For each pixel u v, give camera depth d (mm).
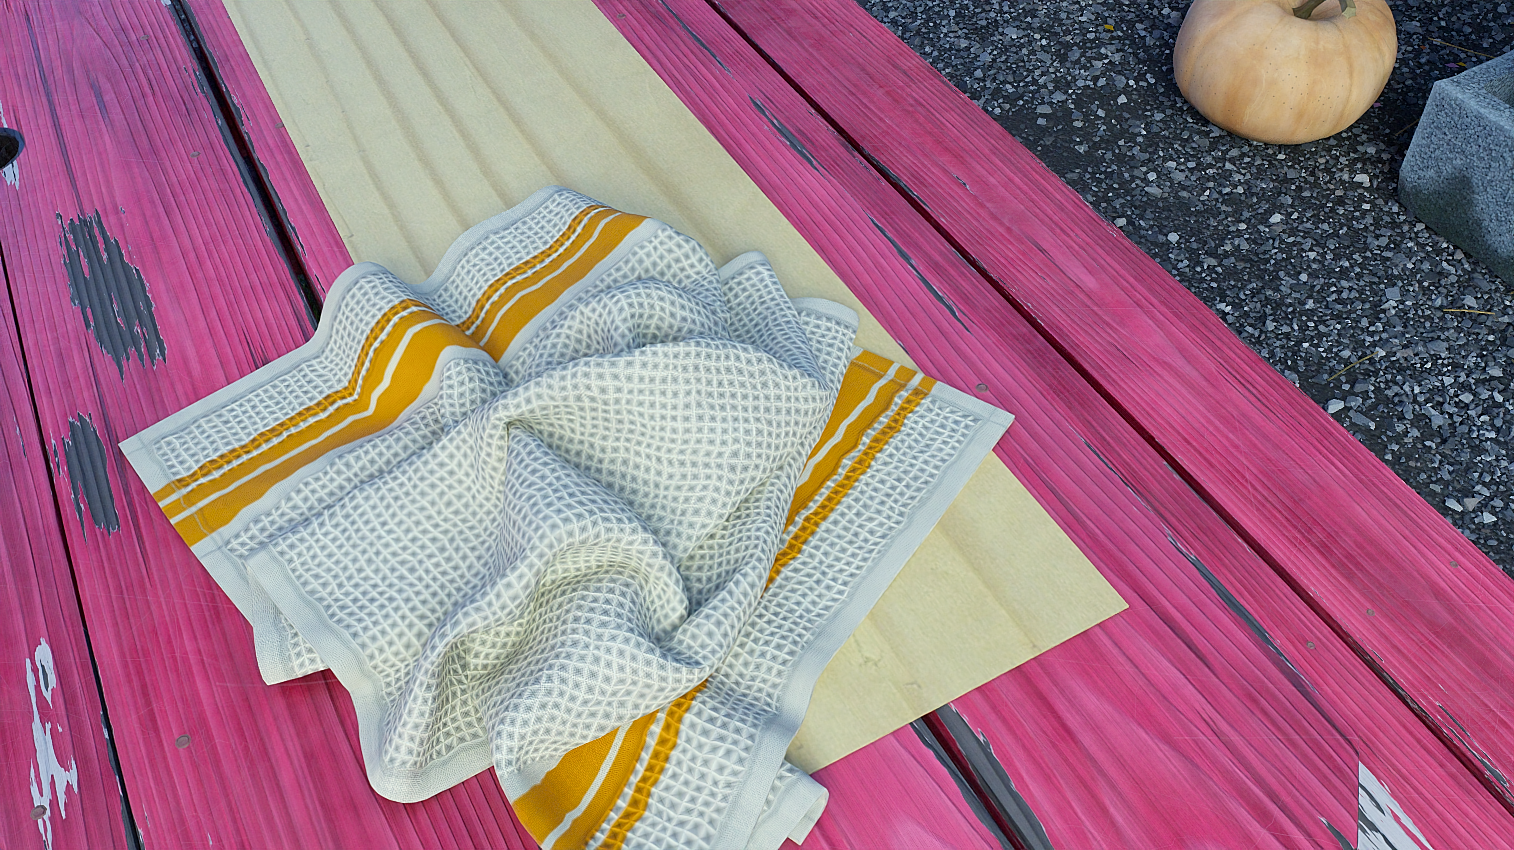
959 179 1264
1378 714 874
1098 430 1049
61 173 766
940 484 585
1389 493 997
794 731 501
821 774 499
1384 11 1804
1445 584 940
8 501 600
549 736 481
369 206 733
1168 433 1044
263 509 584
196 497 594
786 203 724
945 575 556
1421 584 941
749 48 1426
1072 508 579
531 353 626
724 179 738
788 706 514
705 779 485
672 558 536
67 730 520
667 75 810
